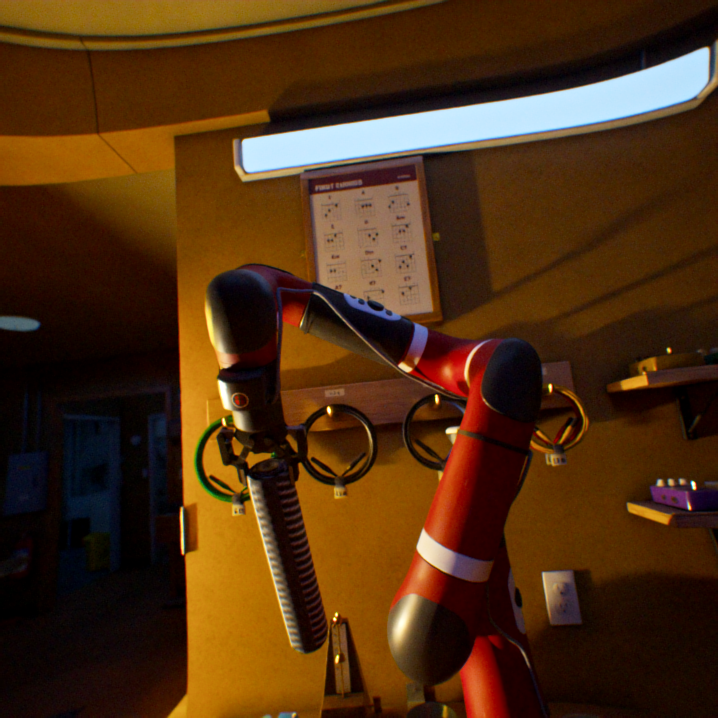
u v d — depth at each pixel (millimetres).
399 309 1102
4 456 4756
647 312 1062
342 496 1005
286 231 1179
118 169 1375
